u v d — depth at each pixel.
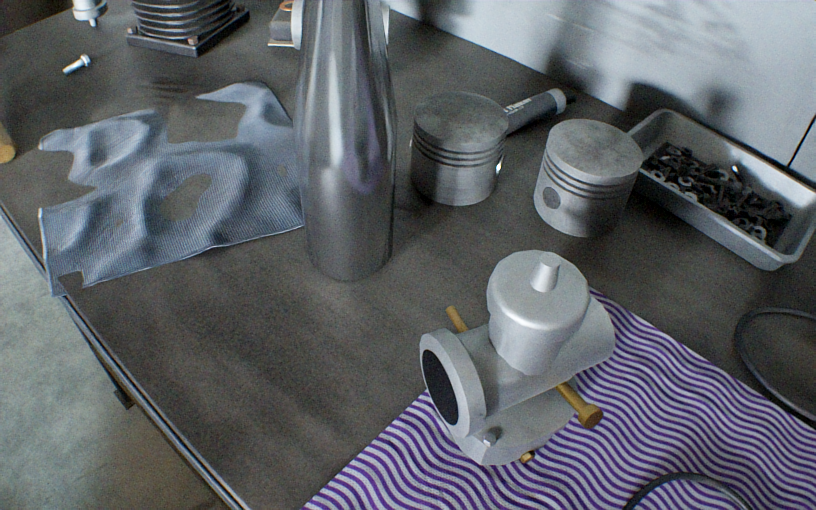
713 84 0.576
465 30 0.768
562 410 0.340
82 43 0.748
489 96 0.673
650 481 0.357
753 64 0.533
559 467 0.364
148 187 0.533
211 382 0.400
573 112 0.660
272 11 0.817
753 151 0.583
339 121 0.356
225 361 0.412
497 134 0.495
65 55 0.724
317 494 0.346
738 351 0.435
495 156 0.511
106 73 0.688
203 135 0.599
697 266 0.499
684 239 0.522
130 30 0.725
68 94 0.654
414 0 0.797
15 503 1.147
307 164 0.388
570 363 0.320
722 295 0.476
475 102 0.520
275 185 0.546
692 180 0.562
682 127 0.610
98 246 0.483
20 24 1.949
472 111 0.508
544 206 0.520
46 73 0.690
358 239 0.430
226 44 0.742
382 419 0.388
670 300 0.470
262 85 0.666
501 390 0.305
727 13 0.524
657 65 0.610
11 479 1.185
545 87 0.695
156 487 1.216
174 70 0.693
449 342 0.305
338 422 0.385
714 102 0.586
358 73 0.340
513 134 0.622
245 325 0.435
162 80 0.676
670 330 0.448
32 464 1.218
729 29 0.531
